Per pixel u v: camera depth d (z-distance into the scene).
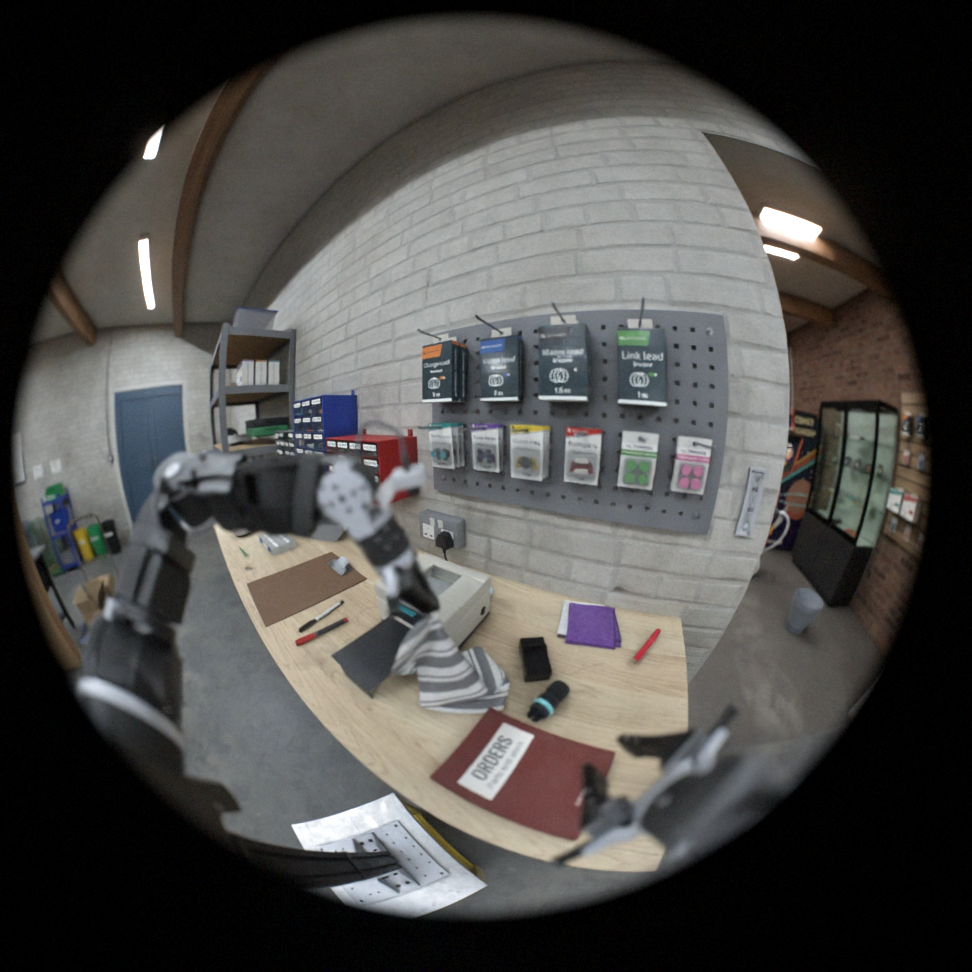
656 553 0.475
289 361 1.190
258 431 1.143
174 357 1.886
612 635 0.435
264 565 0.660
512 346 0.526
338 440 0.788
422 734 0.259
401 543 0.275
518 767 0.194
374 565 0.267
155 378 1.698
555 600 0.594
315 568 0.691
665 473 0.436
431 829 0.268
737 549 0.365
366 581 0.665
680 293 0.351
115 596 0.583
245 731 0.494
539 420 0.565
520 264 0.518
